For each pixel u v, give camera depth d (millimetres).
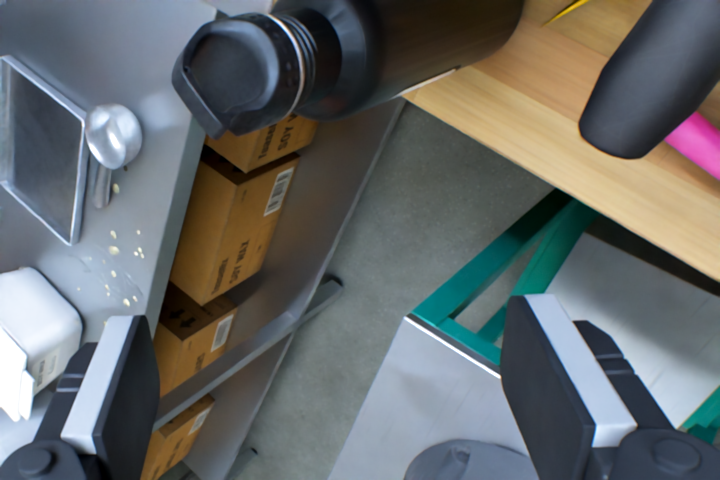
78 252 940
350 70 322
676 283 1025
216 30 289
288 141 1329
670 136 394
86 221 894
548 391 105
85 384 115
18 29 823
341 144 1365
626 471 83
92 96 778
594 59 422
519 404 121
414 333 740
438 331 731
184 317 1715
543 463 110
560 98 444
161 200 770
